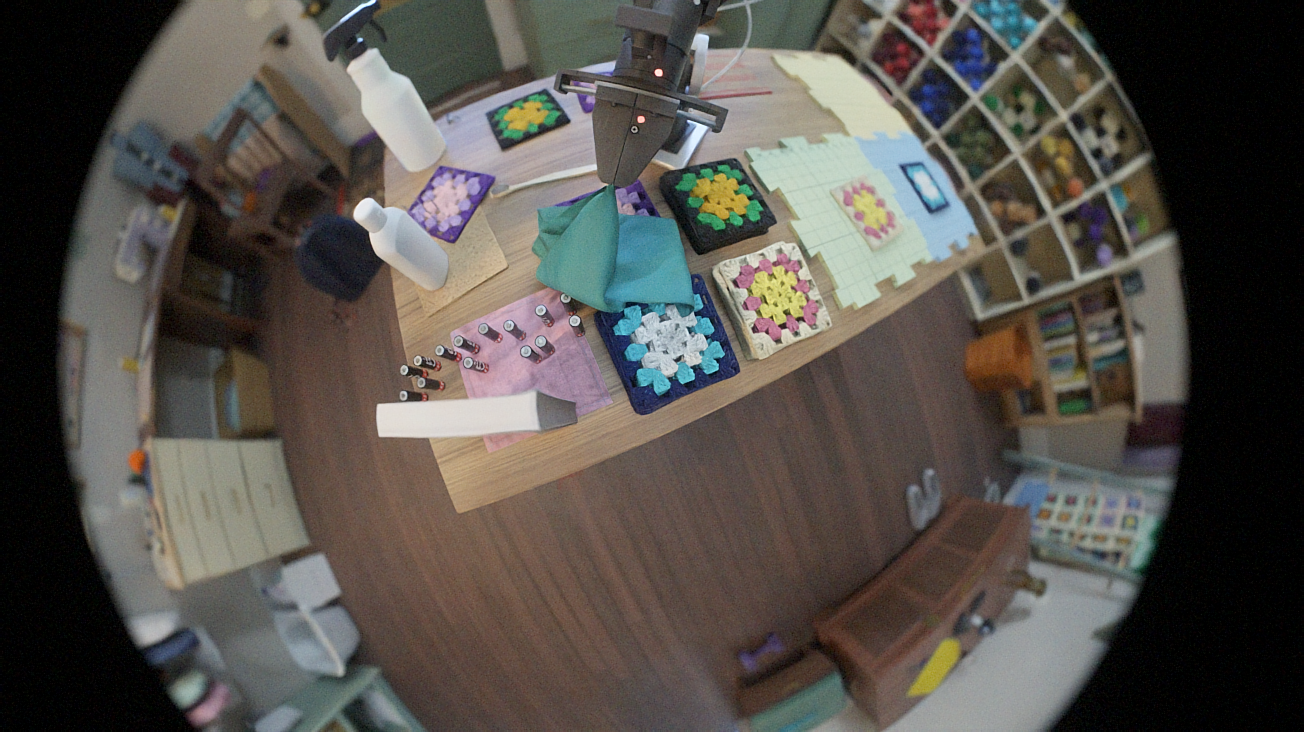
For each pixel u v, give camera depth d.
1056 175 0.470
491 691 0.889
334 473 1.051
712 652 0.957
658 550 1.045
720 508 1.074
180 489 0.382
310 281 0.895
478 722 0.835
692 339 0.354
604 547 1.044
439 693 0.862
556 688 0.911
